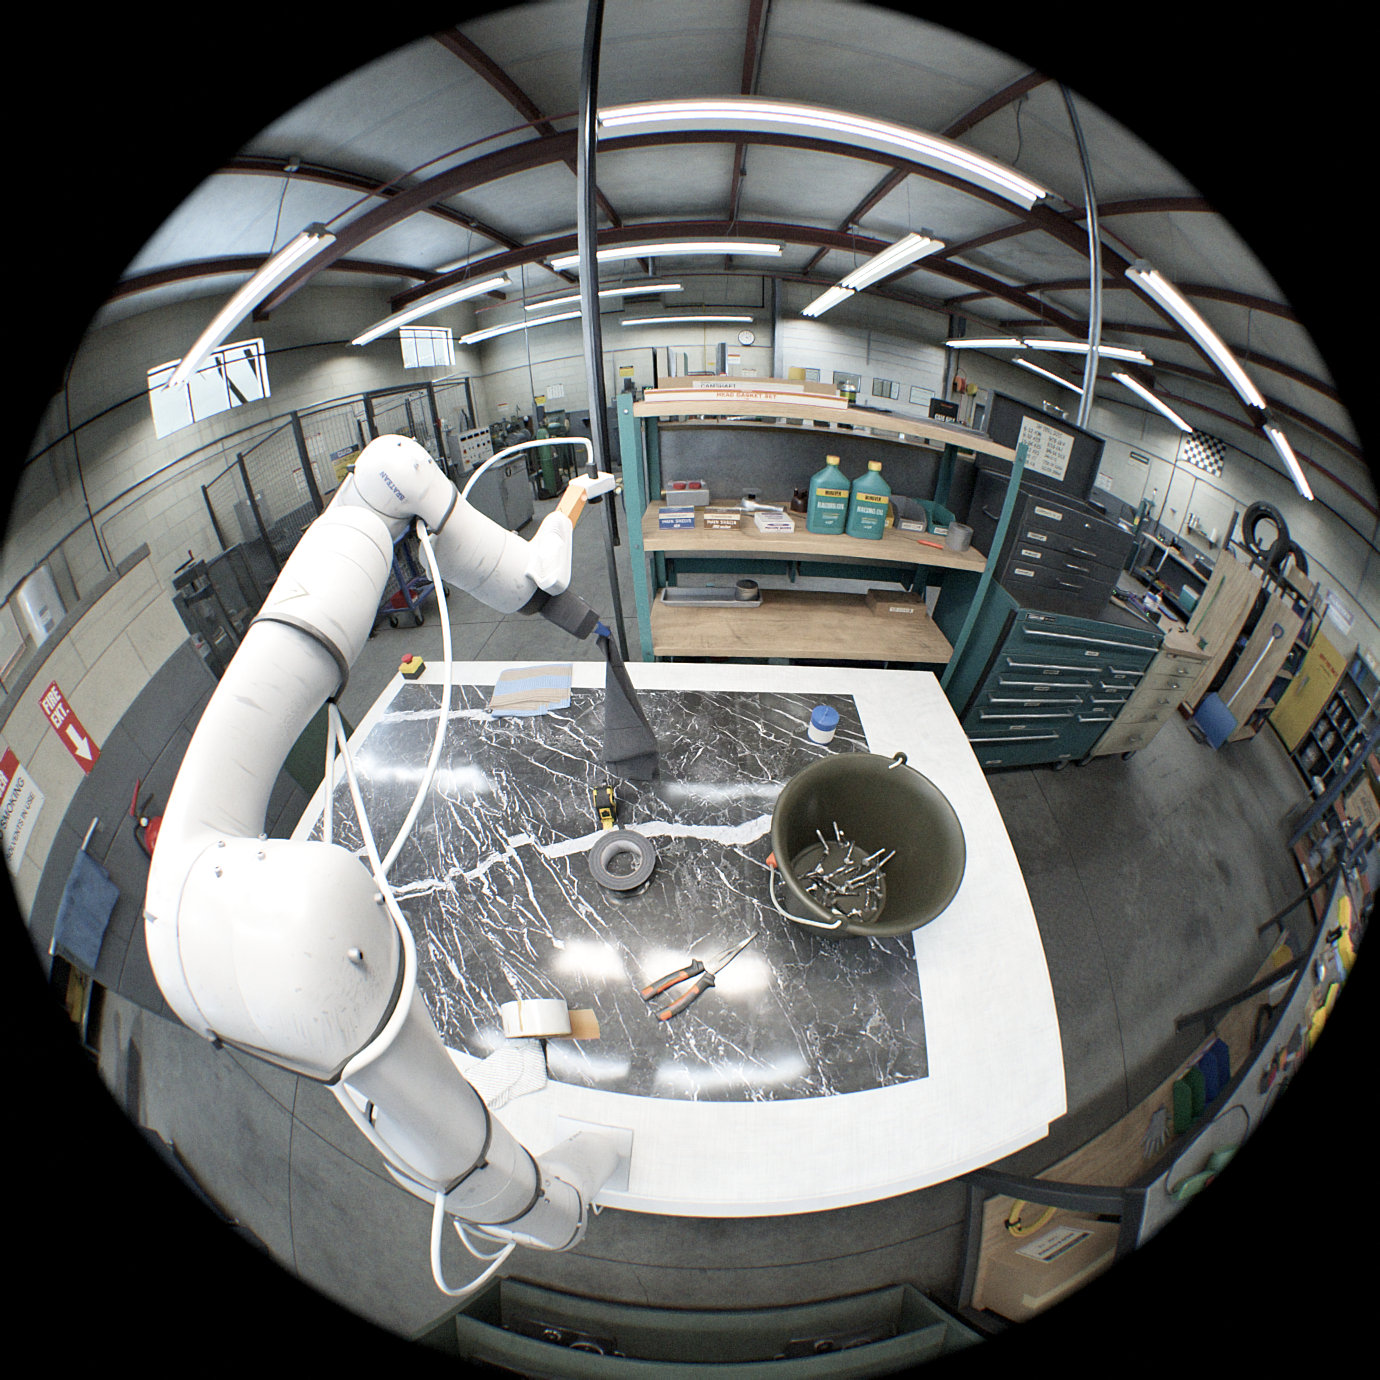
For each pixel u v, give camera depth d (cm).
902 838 66.3
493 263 301.7
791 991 56.5
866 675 118.5
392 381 382.7
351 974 7.4
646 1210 26.0
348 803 82.3
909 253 186.6
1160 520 359.6
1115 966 81.9
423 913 64.1
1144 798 139.1
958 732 99.6
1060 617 98.6
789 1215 46.3
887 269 237.5
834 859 74.9
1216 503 215.9
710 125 57.0
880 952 60.0
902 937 61.5
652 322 540.6
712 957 62.0
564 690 113.8
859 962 59.1
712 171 169.4
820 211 235.4
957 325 449.5
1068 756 148.2
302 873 7.7
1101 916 101.4
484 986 55.0
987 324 464.3
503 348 579.5
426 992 51.8
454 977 55.3
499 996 54.1
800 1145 34.9
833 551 102.0
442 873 71.6
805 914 58.0
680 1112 40.8
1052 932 104.4
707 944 63.9
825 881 70.0
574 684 117.5
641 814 85.0
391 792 86.4
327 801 15.2
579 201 56.3
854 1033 49.3
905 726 102.3
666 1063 47.5
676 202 237.1
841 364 593.0
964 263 265.0
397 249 182.9
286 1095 42.4
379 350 328.8
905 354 557.3
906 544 104.4
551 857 76.7
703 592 151.3
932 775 89.6
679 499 117.2
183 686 60.5
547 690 112.4
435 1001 50.9
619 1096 42.6
